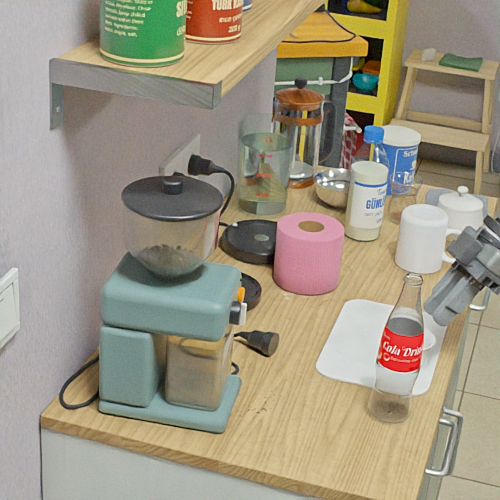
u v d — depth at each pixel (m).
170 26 1.252
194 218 1.295
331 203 2.041
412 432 1.446
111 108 1.470
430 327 1.689
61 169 1.353
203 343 1.609
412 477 1.361
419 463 1.388
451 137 4.353
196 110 1.827
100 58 1.284
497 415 3.075
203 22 1.348
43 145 1.291
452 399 2.245
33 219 1.304
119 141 1.521
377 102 4.413
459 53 4.564
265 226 1.930
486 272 1.494
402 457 1.397
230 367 1.557
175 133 1.746
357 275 1.832
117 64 1.267
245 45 1.371
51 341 1.427
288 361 1.581
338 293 1.772
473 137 4.370
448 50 4.572
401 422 1.465
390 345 1.410
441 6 4.505
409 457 1.398
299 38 3.081
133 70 1.245
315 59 3.112
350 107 4.456
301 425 1.444
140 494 1.434
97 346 1.593
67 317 1.463
